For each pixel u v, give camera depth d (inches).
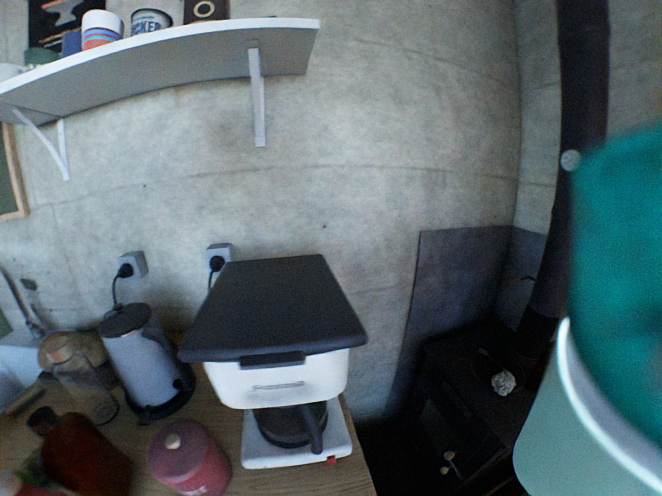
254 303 10.07
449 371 22.57
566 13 9.23
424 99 20.97
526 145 24.15
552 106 18.43
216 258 19.98
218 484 8.22
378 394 35.01
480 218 27.26
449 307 30.61
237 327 8.29
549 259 17.60
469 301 31.30
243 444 10.98
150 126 17.02
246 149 19.79
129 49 9.02
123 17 12.21
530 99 21.27
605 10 7.01
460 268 28.62
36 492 2.95
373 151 22.00
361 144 21.57
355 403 34.68
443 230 26.06
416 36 18.33
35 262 17.37
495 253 29.41
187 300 23.28
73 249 18.45
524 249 26.55
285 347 7.36
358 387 33.14
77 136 15.10
